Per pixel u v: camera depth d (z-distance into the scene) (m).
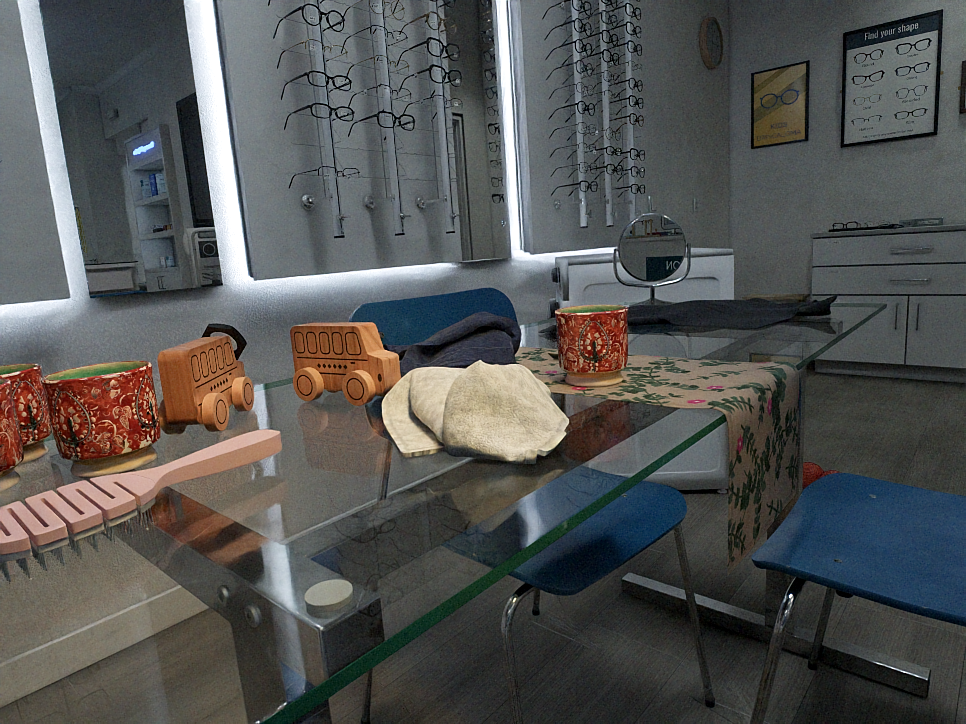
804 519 0.969
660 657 1.326
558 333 0.716
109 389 0.501
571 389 0.698
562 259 2.109
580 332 0.687
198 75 1.538
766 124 4.064
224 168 1.606
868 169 3.740
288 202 1.654
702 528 1.895
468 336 0.828
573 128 2.647
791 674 1.243
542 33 2.438
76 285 1.371
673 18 3.487
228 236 1.628
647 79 3.302
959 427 2.616
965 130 3.397
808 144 3.933
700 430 0.526
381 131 1.872
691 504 2.069
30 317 1.309
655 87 3.377
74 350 1.377
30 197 1.221
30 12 1.268
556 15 2.499
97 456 0.504
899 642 1.310
